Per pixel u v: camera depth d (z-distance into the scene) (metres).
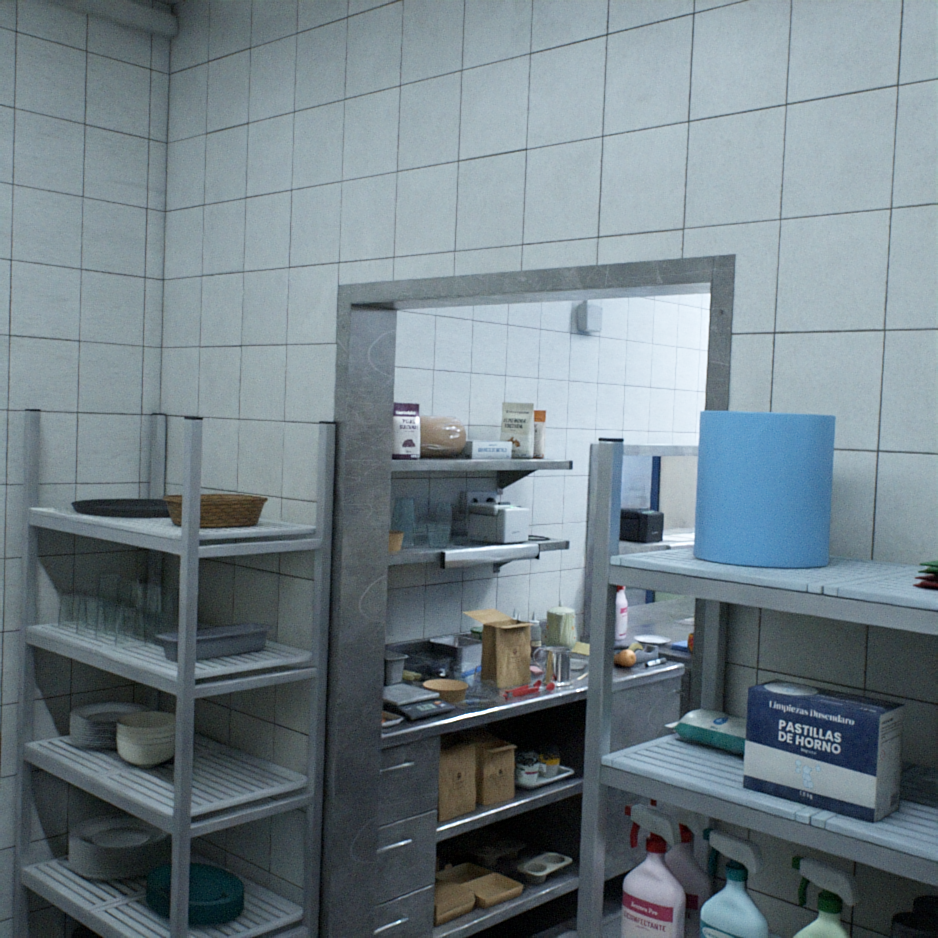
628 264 2.242
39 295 3.117
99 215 3.231
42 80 3.088
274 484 3.027
